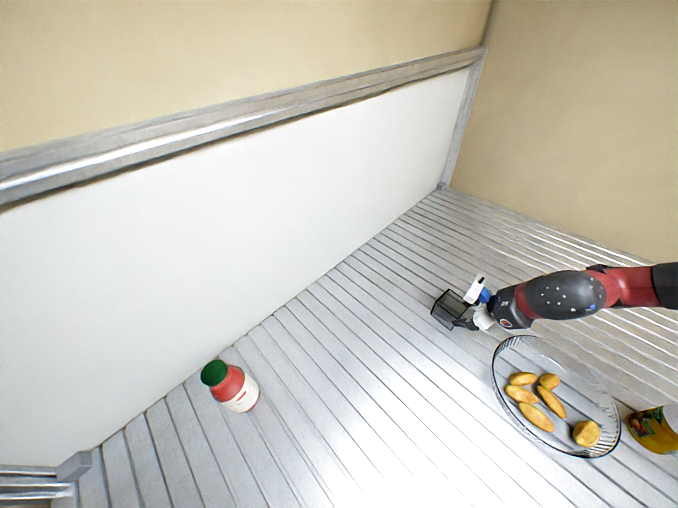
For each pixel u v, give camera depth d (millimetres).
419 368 660
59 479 496
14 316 354
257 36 477
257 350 724
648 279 443
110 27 347
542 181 1192
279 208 611
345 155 691
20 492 454
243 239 578
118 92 382
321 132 592
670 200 927
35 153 274
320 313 794
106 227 381
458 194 1280
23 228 319
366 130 704
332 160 663
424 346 703
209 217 493
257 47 486
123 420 579
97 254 389
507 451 529
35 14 302
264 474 517
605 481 490
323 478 509
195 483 513
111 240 394
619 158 965
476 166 1382
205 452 547
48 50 320
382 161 836
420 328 743
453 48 956
